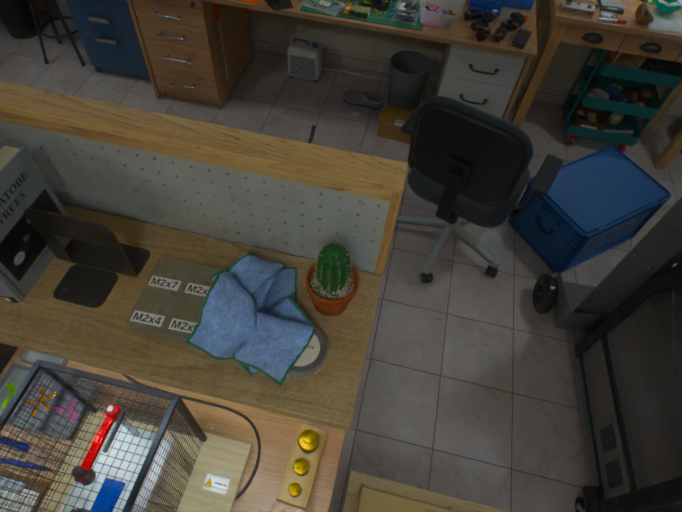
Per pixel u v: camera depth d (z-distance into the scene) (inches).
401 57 118.25
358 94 120.05
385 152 112.09
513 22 90.46
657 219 104.19
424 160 73.57
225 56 112.91
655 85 108.90
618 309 67.89
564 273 94.42
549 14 106.68
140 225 29.28
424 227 99.41
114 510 35.24
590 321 79.23
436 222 94.15
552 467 73.01
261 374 24.19
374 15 91.87
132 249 28.14
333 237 26.49
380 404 77.27
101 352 24.42
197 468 38.61
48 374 33.41
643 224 96.85
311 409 23.29
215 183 25.11
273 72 128.07
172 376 23.88
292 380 24.09
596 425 69.43
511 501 69.94
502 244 97.86
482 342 84.69
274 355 23.64
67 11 138.37
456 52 91.82
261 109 118.84
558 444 75.06
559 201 88.62
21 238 24.77
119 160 25.43
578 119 112.25
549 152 115.13
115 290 26.56
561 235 89.39
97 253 27.85
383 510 51.76
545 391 80.02
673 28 90.40
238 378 24.00
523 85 124.30
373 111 120.69
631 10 93.79
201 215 27.73
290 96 122.46
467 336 85.23
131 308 25.96
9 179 23.18
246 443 39.91
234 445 39.77
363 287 27.52
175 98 119.58
